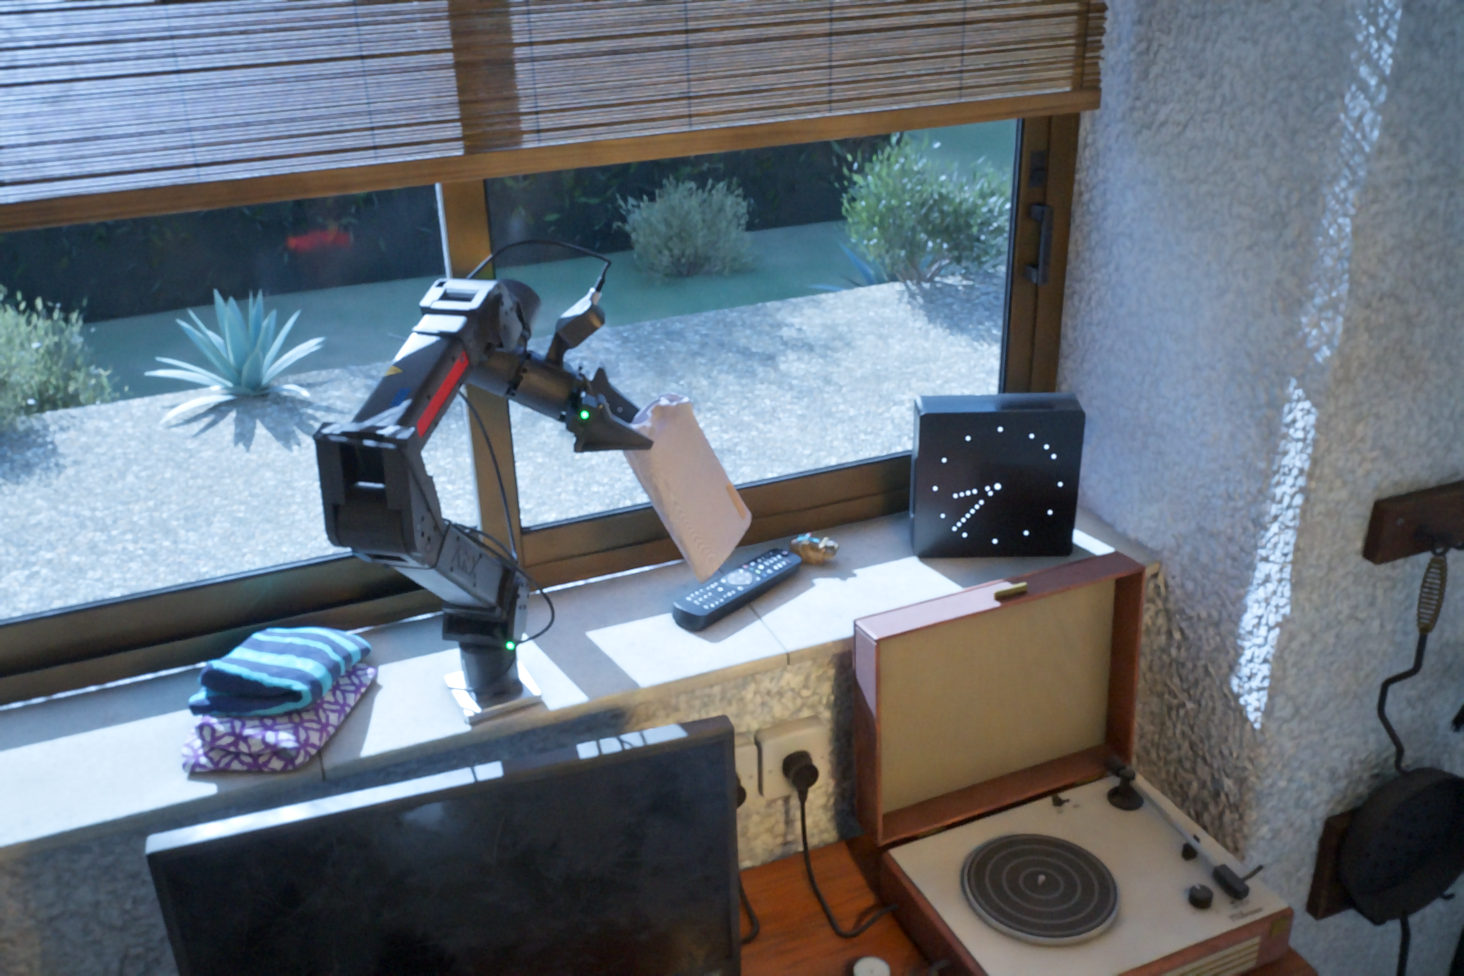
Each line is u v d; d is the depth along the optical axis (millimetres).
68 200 1211
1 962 1324
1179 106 1500
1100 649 1653
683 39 1369
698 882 1320
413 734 1389
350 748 1370
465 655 1402
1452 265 1364
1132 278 1631
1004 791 1628
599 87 1358
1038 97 1548
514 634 1393
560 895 1272
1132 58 1557
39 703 1457
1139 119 1566
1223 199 1462
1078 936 1402
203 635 1549
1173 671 1700
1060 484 1645
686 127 1408
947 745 1605
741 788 1524
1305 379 1400
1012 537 1679
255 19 1213
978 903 1446
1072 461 1631
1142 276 1614
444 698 1446
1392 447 1440
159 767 1350
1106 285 1680
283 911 1182
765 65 1413
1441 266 1359
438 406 1204
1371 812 1631
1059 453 1627
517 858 1238
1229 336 1494
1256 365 1463
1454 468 1493
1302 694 1554
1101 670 1666
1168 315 1581
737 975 1391
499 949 1276
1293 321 1398
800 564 1657
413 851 1198
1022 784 1639
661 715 1512
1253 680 1562
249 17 1211
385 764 1368
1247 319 1462
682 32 1365
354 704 1440
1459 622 1614
